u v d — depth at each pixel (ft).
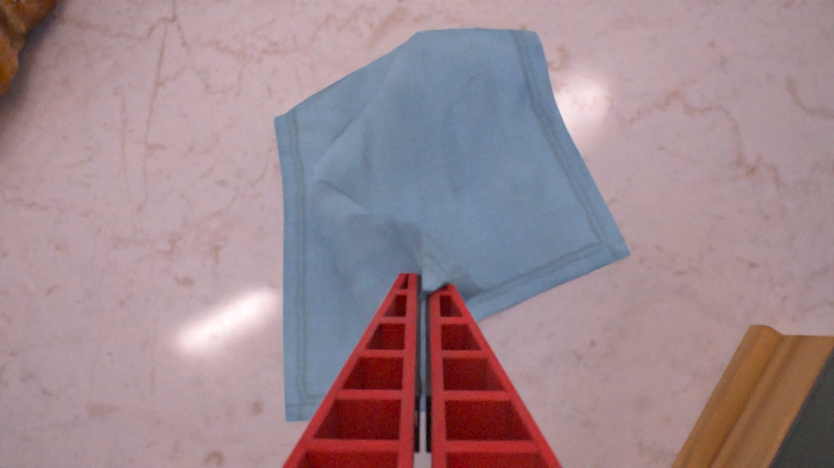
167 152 0.785
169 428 0.732
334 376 0.718
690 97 0.730
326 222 0.607
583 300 0.708
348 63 0.778
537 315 0.710
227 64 0.795
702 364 0.685
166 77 0.800
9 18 0.757
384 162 0.722
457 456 0.296
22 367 0.761
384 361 0.371
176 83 0.798
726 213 0.706
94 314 0.762
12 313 0.773
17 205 0.795
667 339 0.692
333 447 0.297
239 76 0.790
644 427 0.681
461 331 0.410
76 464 0.736
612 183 0.724
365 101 0.750
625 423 0.683
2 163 0.806
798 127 0.713
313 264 0.741
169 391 0.739
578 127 0.738
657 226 0.712
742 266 0.696
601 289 0.708
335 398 0.332
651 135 0.728
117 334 0.755
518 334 0.709
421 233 0.487
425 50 0.694
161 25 0.812
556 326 0.706
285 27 0.794
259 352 0.735
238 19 0.803
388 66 0.759
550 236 0.718
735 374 0.646
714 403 0.653
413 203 0.730
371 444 0.298
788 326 0.682
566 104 0.743
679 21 0.745
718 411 0.640
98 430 0.740
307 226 0.748
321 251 0.742
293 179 0.755
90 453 0.737
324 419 0.318
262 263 0.751
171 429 0.732
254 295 0.746
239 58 0.794
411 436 0.303
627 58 0.745
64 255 0.778
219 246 0.759
